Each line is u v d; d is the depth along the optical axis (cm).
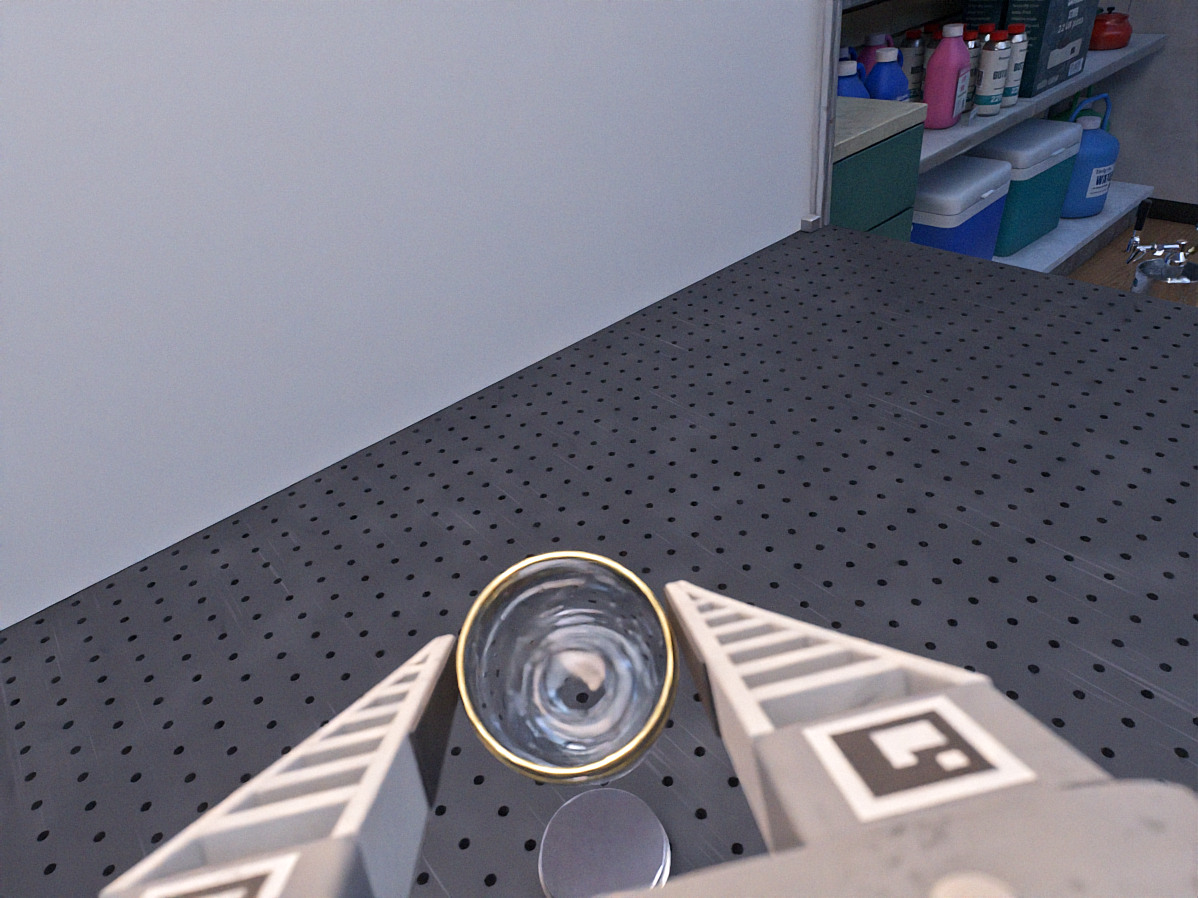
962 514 54.6
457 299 71.0
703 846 37.8
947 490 56.8
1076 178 257.7
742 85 84.2
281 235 58.5
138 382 56.0
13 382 51.0
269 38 52.9
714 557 54.0
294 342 62.5
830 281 87.9
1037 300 78.5
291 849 9.1
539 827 39.6
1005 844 5.8
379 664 49.7
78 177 49.0
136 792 44.1
